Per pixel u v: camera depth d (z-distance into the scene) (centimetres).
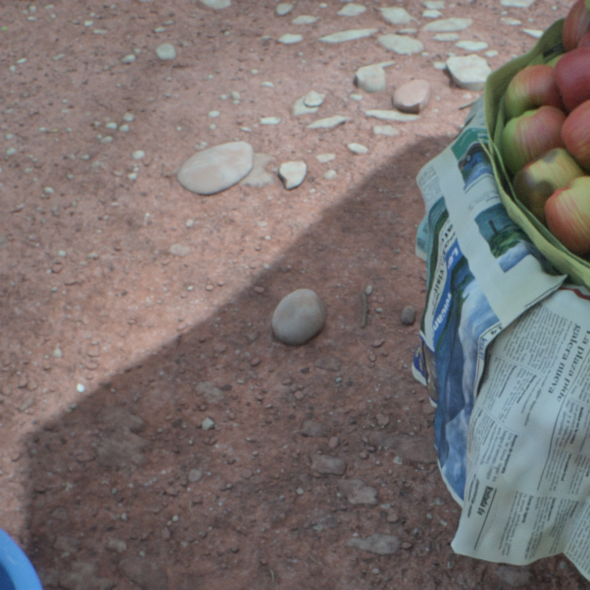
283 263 209.3
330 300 203.8
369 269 209.2
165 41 257.2
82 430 182.1
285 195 221.8
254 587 165.1
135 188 222.1
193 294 203.2
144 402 186.6
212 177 221.0
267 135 234.5
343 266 209.5
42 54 253.2
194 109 239.9
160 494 174.5
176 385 189.0
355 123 238.4
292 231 215.1
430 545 171.4
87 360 191.9
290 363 193.5
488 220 133.3
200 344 195.5
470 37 262.5
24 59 251.2
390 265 210.4
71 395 187.0
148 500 174.0
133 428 182.5
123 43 256.6
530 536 135.3
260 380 190.7
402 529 172.9
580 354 125.3
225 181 221.2
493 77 143.7
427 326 148.5
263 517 173.1
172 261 208.6
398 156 231.7
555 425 126.4
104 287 203.6
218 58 253.2
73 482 175.4
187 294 203.2
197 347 195.0
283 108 241.4
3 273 205.4
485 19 268.2
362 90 245.5
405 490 177.4
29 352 192.8
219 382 190.1
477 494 132.8
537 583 167.9
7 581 140.6
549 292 126.2
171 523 171.2
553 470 131.7
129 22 262.4
